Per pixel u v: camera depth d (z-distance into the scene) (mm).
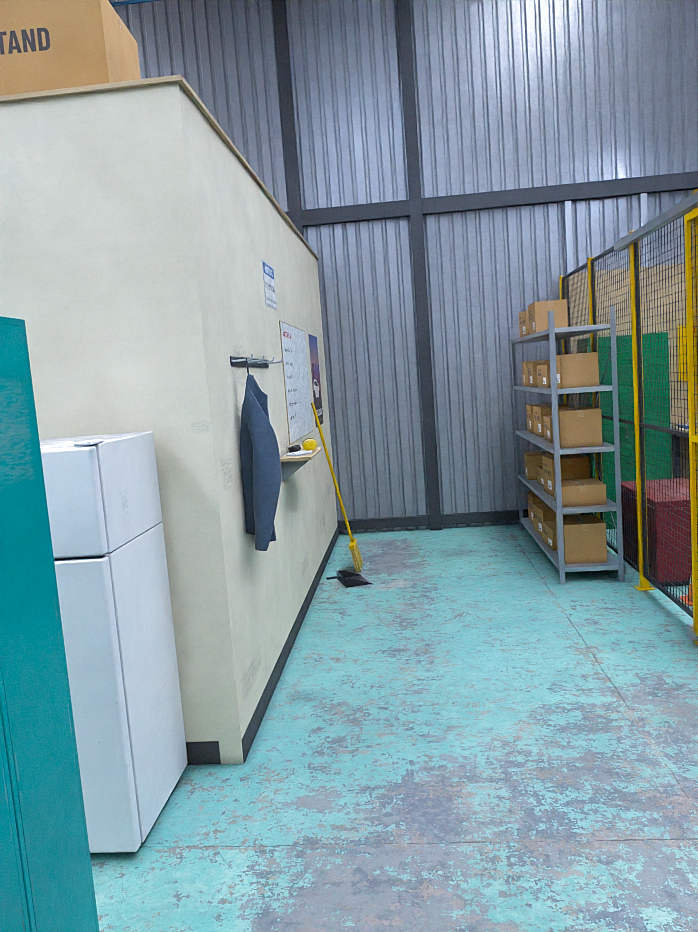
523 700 3551
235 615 3181
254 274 4088
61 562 2429
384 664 4123
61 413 3040
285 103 7135
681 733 3131
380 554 6667
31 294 2991
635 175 7009
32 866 1651
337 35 7090
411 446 7524
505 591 5291
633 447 6832
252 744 3319
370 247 7316
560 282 7065
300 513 5177
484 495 7497
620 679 3701
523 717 3379
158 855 2574
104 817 2525
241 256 3779
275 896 2324
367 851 2510
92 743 2495
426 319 7265
